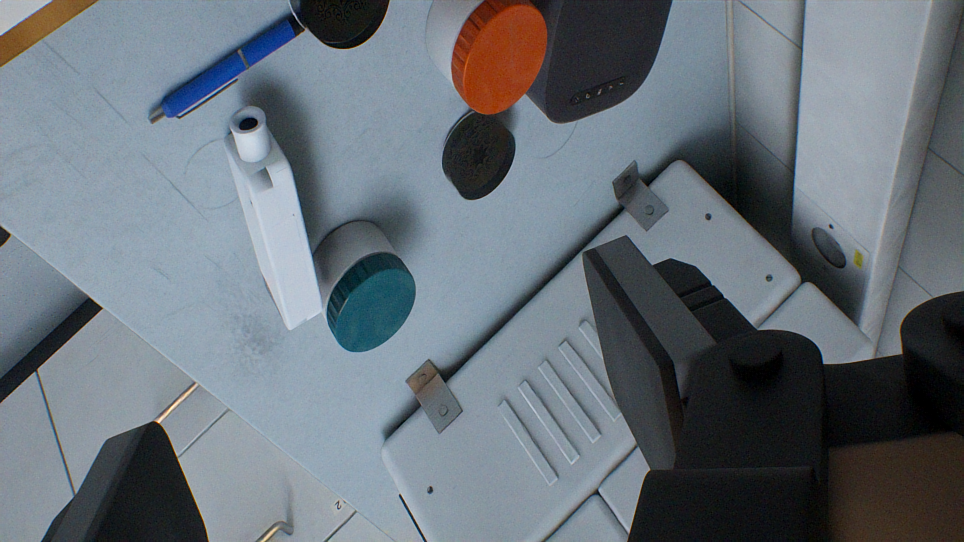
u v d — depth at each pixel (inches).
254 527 47.87
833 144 24.53
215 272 21.19
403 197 23.84
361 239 22.64
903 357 2.98
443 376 30.59
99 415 54.78
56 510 52.67
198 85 17.57
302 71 19.34
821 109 24.04
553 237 29.78
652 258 29.39
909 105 20.70
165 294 20.61
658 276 4.08
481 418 28.86
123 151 17.75
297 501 47.72
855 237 26.48
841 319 26.48
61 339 62.48
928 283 27.31
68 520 3.95
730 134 33.24
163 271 20.18
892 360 3.21
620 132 28.59
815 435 2.68
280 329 23.85
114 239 18.84
